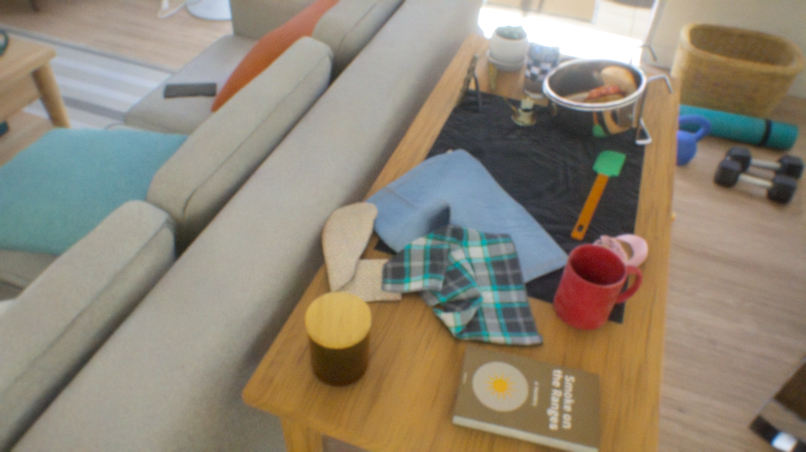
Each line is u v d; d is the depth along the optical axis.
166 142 1.471
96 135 1.472
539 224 1.044
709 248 2.114
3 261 1.343
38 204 1.273
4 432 0.701
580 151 1.202
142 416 0.714
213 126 1.051
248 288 0.863
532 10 3.406
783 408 1.509
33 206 1.270
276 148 1.115
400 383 0.809
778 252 2.118
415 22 1.482
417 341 0.859
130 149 1.421
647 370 0.843
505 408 0.765
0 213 1.268
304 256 0.960
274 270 0.899
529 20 3.321
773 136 2.500
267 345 0.913
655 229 1.051
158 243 0.903
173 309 0.828
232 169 1.042
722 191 2.345
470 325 0.874
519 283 0.939
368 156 1.139
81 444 0.686
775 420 1.646
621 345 0.872
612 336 0.882
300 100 1.211
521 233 1.013
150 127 1.752
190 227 1.004
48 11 3.124
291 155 1.083
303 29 1.575
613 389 0.819
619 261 0.861
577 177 1.142
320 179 1.040
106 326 0.829
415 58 1.358
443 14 1.522
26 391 0.725
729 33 2.735
